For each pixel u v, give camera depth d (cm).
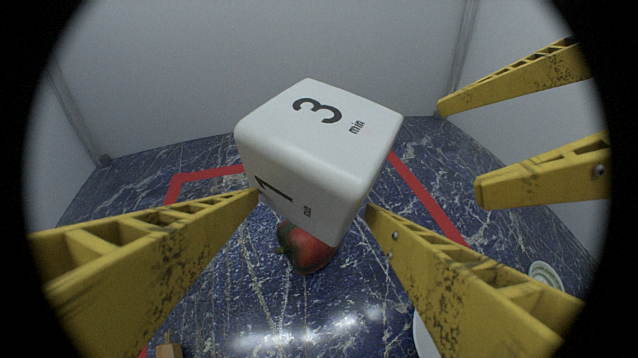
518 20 28.9
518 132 40.4
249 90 48.9
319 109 8.5
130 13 25.7
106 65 30.5
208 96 46.6
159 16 29.2
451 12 42.5
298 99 8.9
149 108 42.6
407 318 20.7
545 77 5.6
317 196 7.4
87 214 29.8
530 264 23.2
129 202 33.8
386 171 42.8
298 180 7.3
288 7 37.1
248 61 43.8
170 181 39.3
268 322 20.6
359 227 31.8
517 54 33.5
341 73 51.9
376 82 55.9
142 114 42.8
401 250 5.9
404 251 5.7
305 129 7.6
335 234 8.9
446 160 46.9
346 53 48.2
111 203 33.1
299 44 44.1
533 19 25.0
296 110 8.3
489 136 51.1
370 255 28.0
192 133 51.9
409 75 56.2
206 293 22.6
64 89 27.1
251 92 49.5
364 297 23.2
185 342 17.1
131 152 48.3
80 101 32.1
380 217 8.2
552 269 19.5
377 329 20.0
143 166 43.7
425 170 43.4
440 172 43.0
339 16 40.9
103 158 43.0
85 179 38.3
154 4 26.9
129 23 27.1
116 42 28.4
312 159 6.8
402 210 34.5
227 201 6.5
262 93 50.5
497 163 47.3
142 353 14.5
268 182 9.0
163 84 40.2
